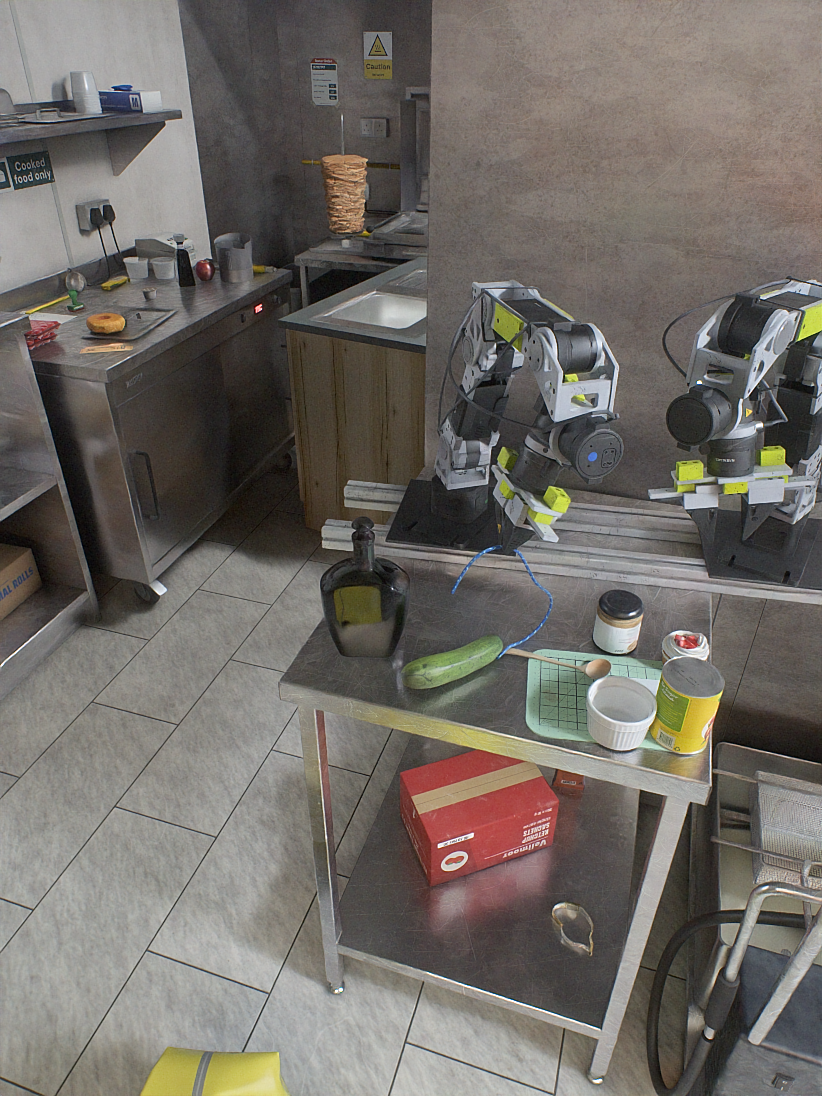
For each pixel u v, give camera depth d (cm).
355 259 368.8
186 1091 116.4
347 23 383.6
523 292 106.5
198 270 290.8
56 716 226.4
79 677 240.3
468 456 129.1
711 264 130.7
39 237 270.6
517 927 152.8
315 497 305.1
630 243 132.9
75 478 240.9
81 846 190.0
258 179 402.6
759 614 162.7
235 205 386.1
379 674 112.2
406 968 146.4
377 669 113.1
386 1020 156.8
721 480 97.0
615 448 87.7
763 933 158.5
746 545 131.4
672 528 141.5
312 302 409.4
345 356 265.5
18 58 249.7
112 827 194.6
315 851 134.9
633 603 113.3
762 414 141.1
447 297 147.7
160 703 231.2
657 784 98.8
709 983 142.3
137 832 193.5
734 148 121.1
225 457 289.5
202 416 269.5
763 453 98.5
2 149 249.8
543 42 121.6
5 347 211.5
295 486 344.7
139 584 265.9
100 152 291.5
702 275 132.0
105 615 266.3
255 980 163.2
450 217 139.8
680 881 183.4
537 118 127.3
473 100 128.8
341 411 278.0
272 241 427.8
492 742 104.1
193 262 312.4
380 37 382.1
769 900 164.7
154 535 254.3
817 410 111.8
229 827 194.9
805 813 178.1
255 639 256.3
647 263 133.7
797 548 131.0
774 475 97.1
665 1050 152.5
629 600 113.9
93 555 257.2
